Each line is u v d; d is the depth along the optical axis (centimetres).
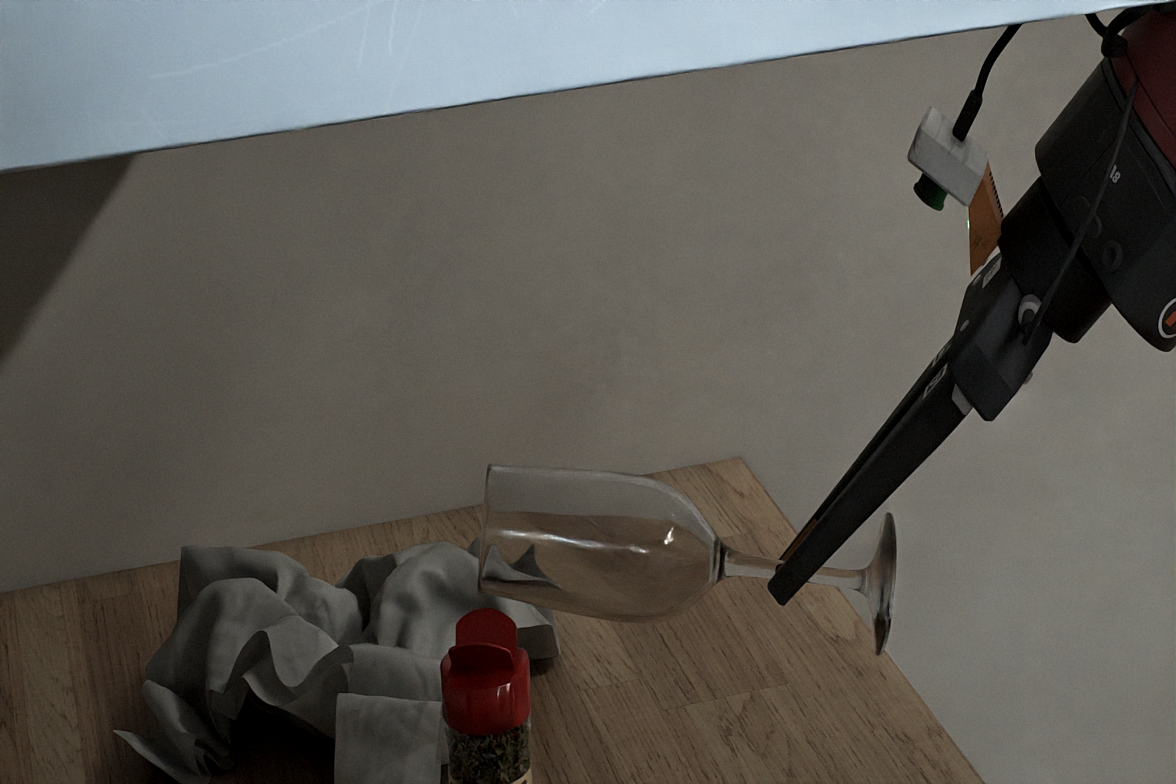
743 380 185.0
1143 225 118.5
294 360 175.9
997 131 185.5
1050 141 122.6
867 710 152.7
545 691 157.2
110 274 171.1
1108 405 193.3
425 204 175.7
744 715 153.1
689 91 178.7
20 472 172.7
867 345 186.9
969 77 184.0
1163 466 195.8
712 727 152.1
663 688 156.6
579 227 179.0
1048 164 122.0
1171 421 195.0
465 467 181.0
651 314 181.9
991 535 193.3
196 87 37.6
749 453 186.5
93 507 174.6
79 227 169.9
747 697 154.9
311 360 176.2
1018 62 184.7
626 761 149.2
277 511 178.1
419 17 38.3
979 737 197.3
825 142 182.3
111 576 175.1
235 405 175.5
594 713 154.4
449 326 178.2
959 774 145.7
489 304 178.6
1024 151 186.5
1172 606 199.0
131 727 156.5
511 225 177.6
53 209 169.1
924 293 187.1
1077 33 185.4
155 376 173.6
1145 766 201.9
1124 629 198.4
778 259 183.5
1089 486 194.5
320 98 38.2
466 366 179.2
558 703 155.7
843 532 129.5
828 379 186.7
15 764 153.4
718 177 180.8
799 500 188.4
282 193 172.9
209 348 174.1
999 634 195.6
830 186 183.2
